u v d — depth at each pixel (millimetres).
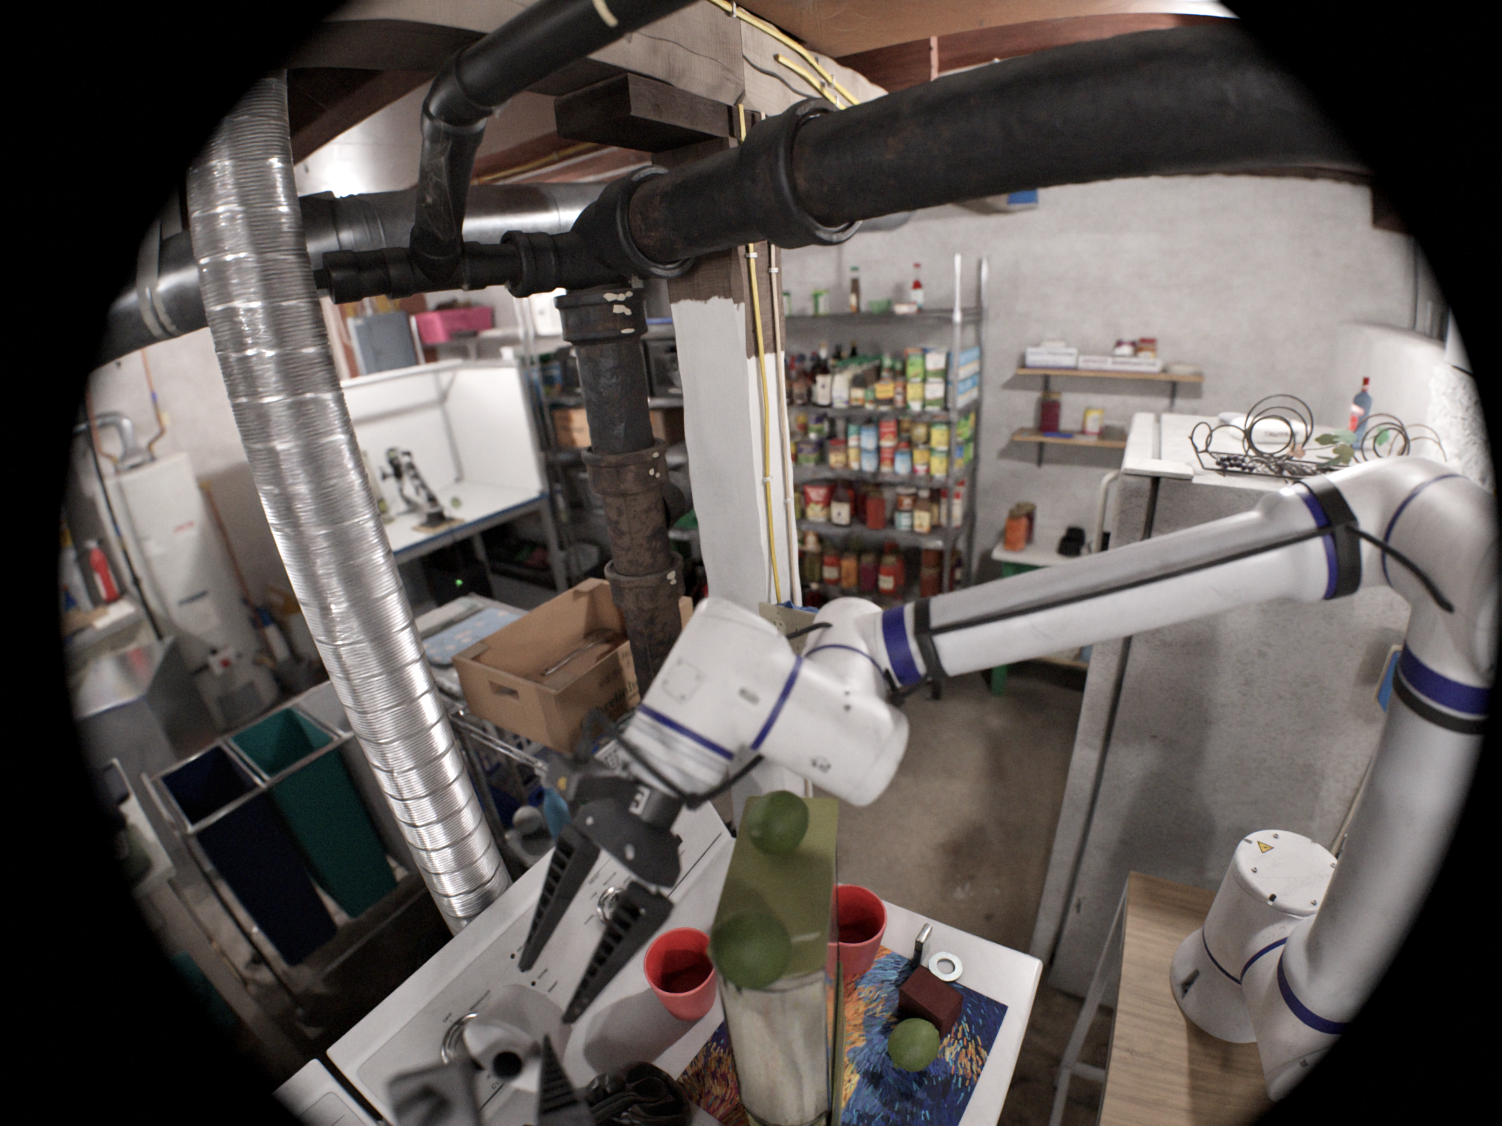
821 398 2755
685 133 821
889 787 2512
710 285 960
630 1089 701
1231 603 549
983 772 2547
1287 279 2086
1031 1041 1566
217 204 488
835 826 682
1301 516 506
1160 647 1181
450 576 3527
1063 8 828
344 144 1175
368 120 1065
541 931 543
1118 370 2382
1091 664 1270
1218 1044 797
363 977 1819
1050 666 3203
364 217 965
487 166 1970
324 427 619
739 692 551
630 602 1203
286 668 3439
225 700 2940
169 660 2177
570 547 4457
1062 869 1506
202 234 497
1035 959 901
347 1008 1714
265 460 594
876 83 1315
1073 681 3068
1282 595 541
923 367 2498
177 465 2647
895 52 1267
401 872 2226
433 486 3848
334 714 2000
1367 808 496
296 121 1166
